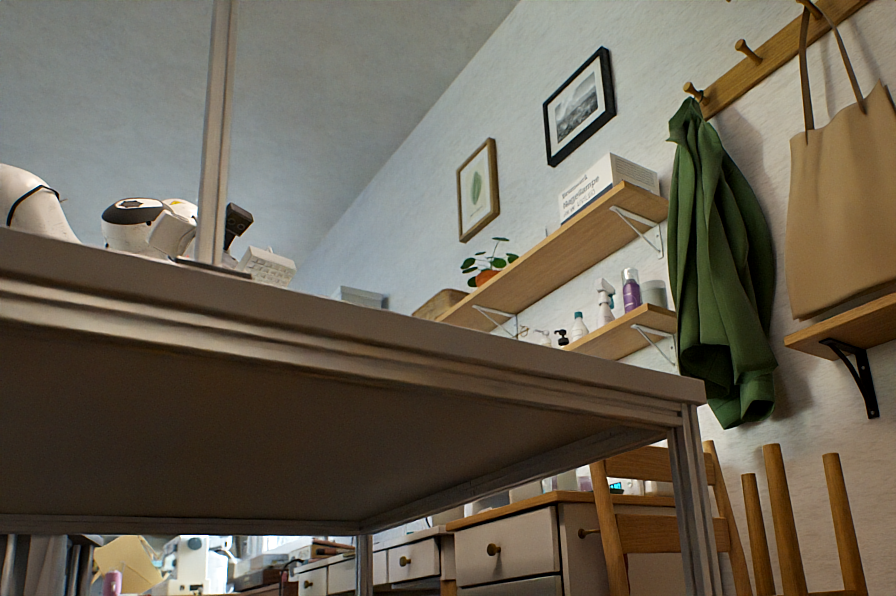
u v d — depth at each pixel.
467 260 2.369
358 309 0.648
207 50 2.703
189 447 0.951
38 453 0.923
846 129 1.387
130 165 3.308
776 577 1.476
